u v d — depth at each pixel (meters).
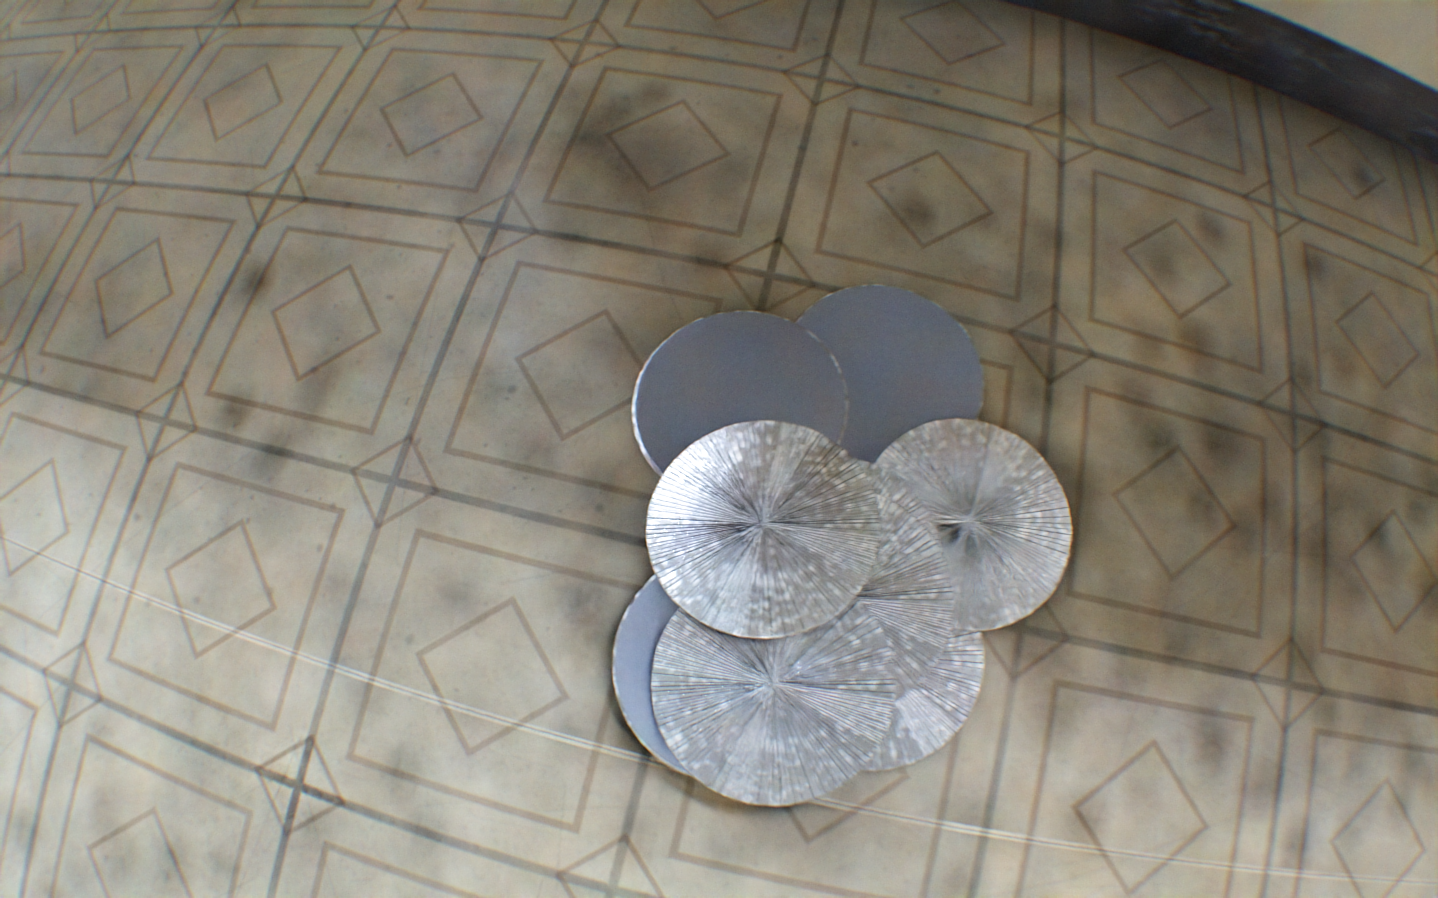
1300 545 0.367
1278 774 0.332
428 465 0.376
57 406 0.386
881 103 0.449
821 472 0.359
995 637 0.353
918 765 0.336
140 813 0.320
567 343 0.396
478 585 0.358
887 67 0.459
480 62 0.459
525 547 0.364
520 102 0.447
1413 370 0.402
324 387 0.388
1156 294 0.411
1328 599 0.358
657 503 0.359
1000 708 0.344
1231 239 0.426
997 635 0.354
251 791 0.326
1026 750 0.338
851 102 0.448
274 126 0.446
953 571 0.356
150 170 0.439
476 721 0.340
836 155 0.435
